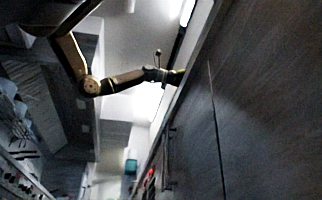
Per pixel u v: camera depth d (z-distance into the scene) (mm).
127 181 4390
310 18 302
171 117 1056
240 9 510
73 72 839
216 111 572
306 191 274
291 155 305
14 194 1822
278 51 360
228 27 563
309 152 277
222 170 508
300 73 308
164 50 3214
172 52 3105
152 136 4614
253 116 406
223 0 561
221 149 517
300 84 305
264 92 383
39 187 2326
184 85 850
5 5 472
